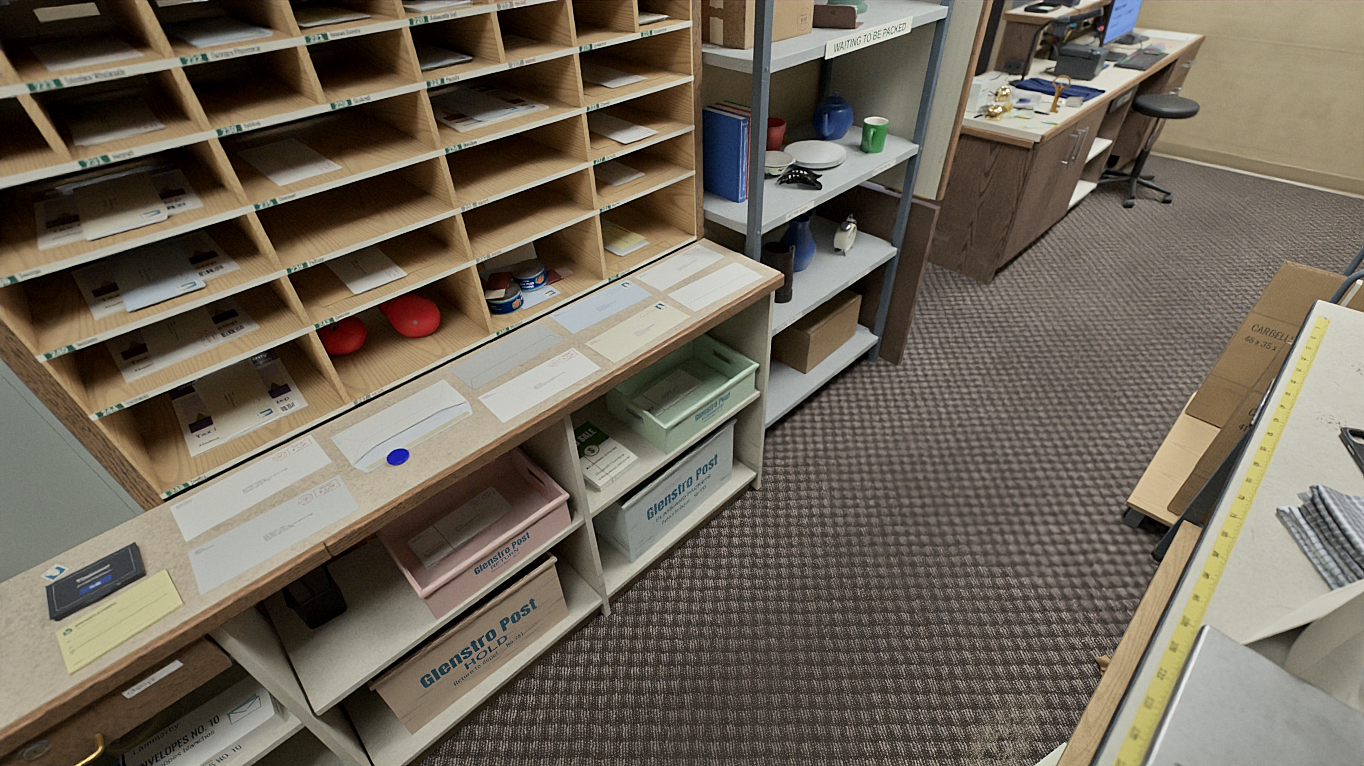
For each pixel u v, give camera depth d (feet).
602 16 4.493
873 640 5.742
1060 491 6.998
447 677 4.893
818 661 5.609
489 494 5.207
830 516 6.838
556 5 3.973
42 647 2.900
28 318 3.071
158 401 4.154
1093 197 12.821
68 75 2.553
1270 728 2.232
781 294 6.754
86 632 2.932
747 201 5.897
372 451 3.814
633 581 6.233
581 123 4.374
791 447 7.659
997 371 8.645
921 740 5.081
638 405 5.499
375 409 4.117
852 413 8.090
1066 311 9.706
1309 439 3.549
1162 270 10.542
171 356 3.457
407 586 4.602
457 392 4.217
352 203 4.101
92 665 2.825
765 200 5.900
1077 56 10.579
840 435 7.790
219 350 3.514
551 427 4.560
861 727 5.172
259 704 3.831
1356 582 2.652
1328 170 12.557
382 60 3.706
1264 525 3.115
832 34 5.244
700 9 4.627
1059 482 7.097
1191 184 13.148
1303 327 4.367
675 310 4.906
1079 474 7.178
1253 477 3.346
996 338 9.230
